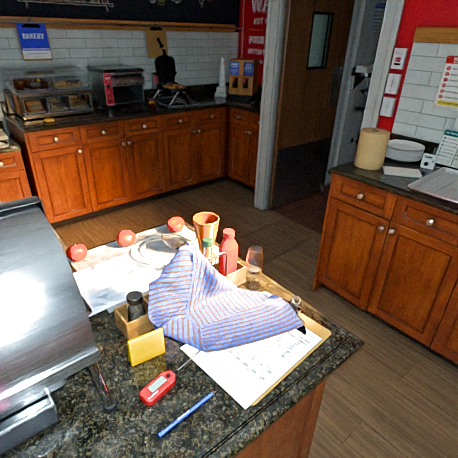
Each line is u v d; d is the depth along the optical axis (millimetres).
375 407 1747
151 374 805
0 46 2841
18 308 572
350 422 1677
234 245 1036
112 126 3072
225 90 4005
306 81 3209
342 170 2036
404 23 2149
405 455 1553
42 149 2784
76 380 787
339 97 3750
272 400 757
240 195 3917
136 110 3253
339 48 3324
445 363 1992
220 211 3563
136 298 878
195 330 922
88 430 691
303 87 3214
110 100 3189
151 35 3544
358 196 1988
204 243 974
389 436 1624
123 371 810
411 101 2238
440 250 1757
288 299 1042
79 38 3176
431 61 2092
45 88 2856
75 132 2893
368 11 3426
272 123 3218
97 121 2943
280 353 861
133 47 3504
